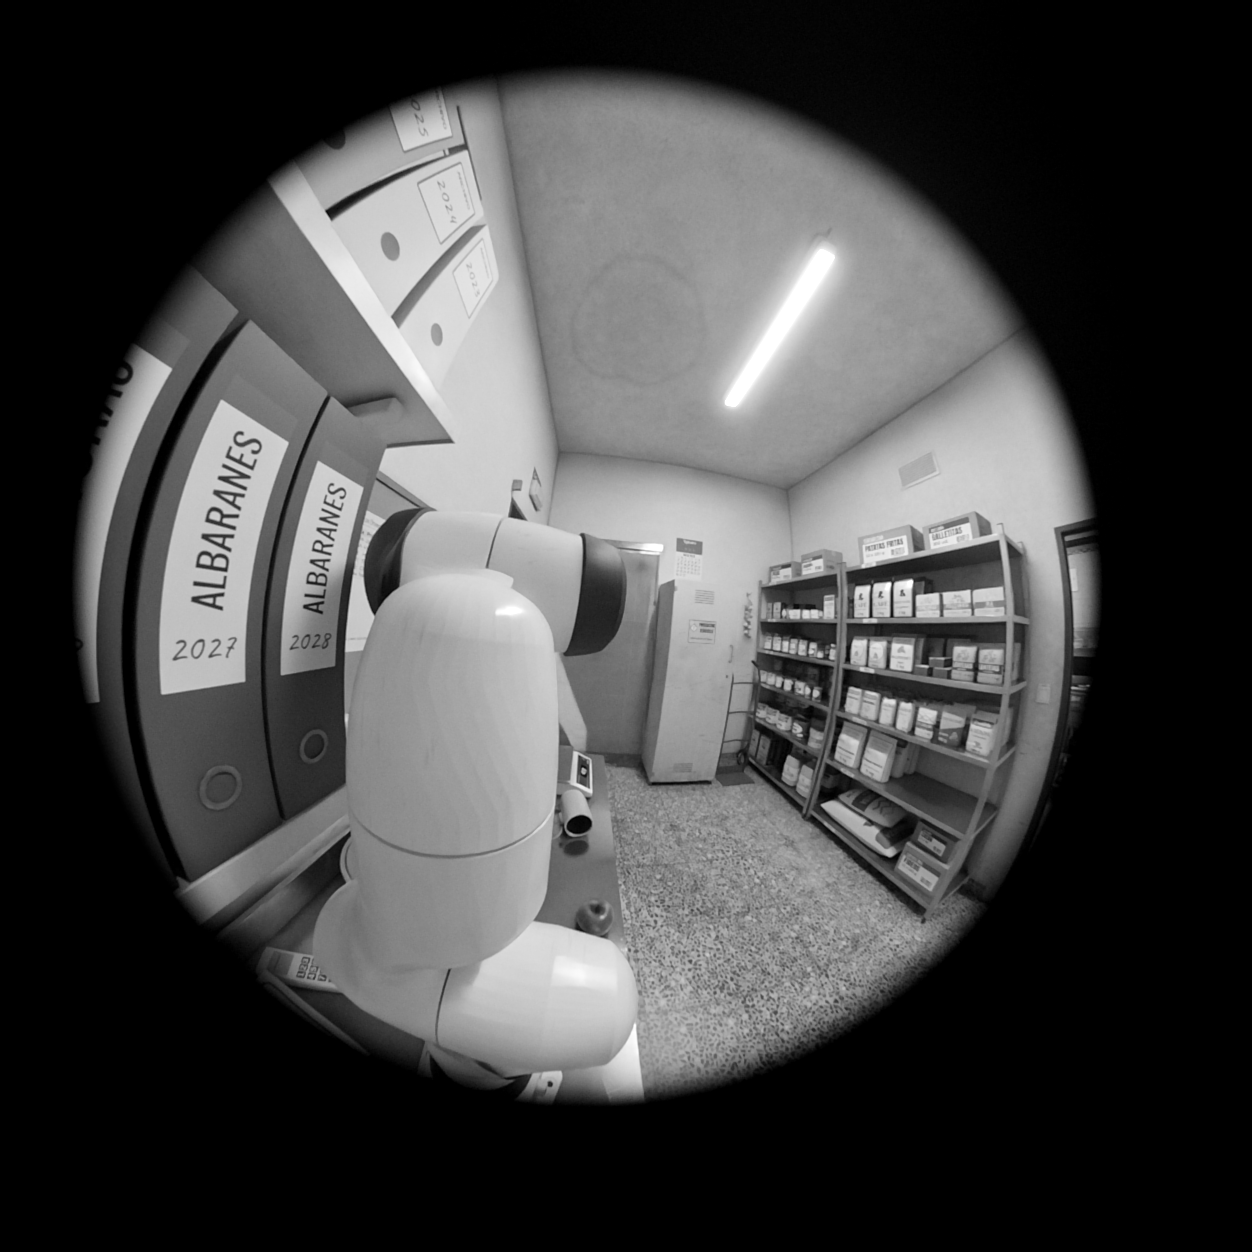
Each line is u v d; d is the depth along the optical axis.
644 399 1.839
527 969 0.074
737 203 0.421
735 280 0.785
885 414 1.175
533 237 0.699
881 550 1.182
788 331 0.961
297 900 0.148
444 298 0.203
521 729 0.090
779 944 0.458
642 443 2.436
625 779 2.043
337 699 0.160
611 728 2.428
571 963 0.082
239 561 0.082
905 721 0.829
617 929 0.286
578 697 2.464
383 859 0.056
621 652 2.511
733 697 2.450
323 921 0.059
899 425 1.129
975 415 0.534
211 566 0.066
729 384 1.505
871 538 1.258
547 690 0.108
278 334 0.099
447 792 0.068
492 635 0.092
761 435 1.942
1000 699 0.441
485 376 0.841
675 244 0.682
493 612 0.096
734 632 2.064
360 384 0.188
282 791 0.093
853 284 0.535
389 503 0.509
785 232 0.466
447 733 0.073
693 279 0.844
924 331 0.506
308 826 0.102
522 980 0.066
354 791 0.065
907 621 0.916
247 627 0.089
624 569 0.202
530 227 0.647
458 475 0.825
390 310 0.145
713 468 2.648
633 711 2.446
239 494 0.076
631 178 0.413
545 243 0.733
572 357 1.498
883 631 1.373
